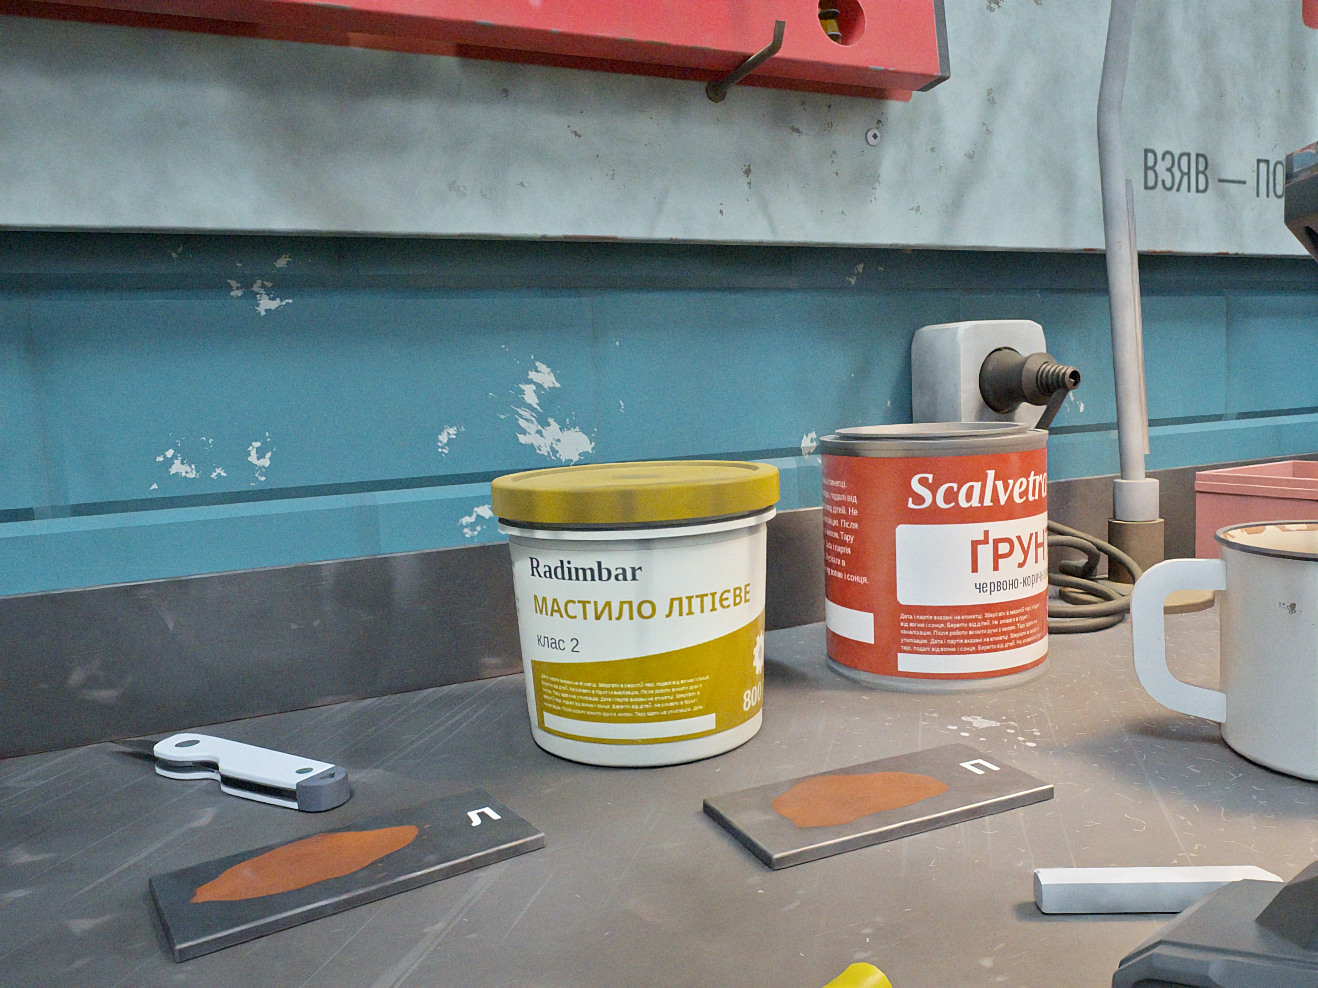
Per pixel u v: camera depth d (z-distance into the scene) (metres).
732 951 0.264
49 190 0.406
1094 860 0.304
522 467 0.537
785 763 0.392
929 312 0.646
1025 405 0.626
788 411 0.606
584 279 0.544
